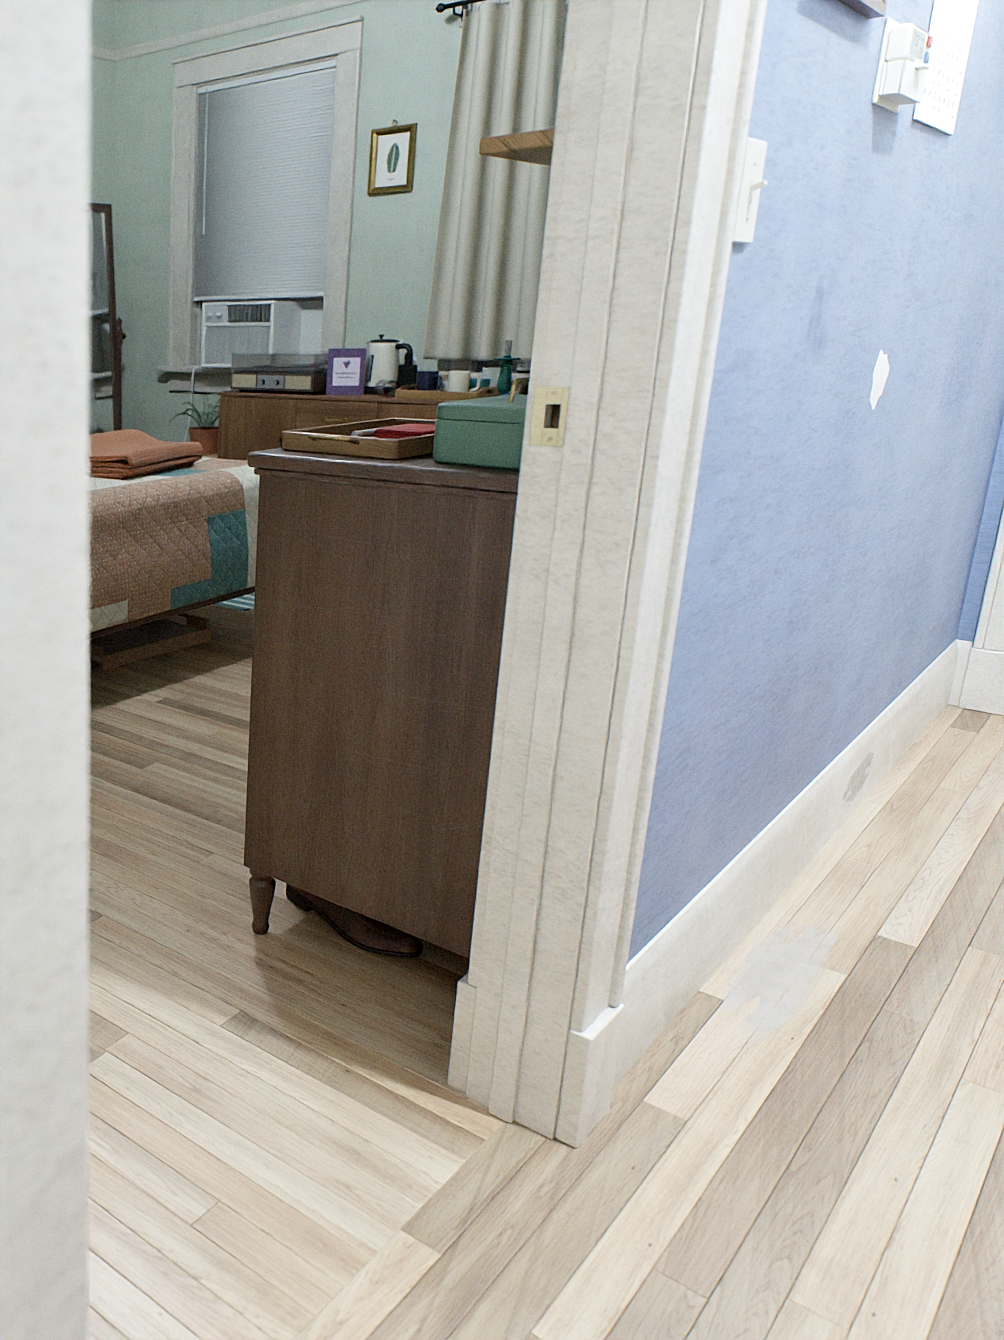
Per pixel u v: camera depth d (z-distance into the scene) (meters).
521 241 4.315
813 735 2.089
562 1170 1.437
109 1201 1.402
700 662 1.536
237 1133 1.514
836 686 2.144
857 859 2.223
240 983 1.854
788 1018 1.732
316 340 5.236
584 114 1.227
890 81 1.572
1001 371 2.732
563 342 1.288
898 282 1.882
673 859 1.626
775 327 1.483
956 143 1.976
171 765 2.760
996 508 2.924
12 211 0.566
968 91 1.964
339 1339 1.207
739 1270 1.283
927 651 2.768
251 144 5.209
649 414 1.241
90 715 3.120
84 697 0.671
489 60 4.209
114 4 5.598
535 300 4.255
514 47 4.116
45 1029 0.705
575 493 1.299
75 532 0.640
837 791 2.268
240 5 5.093
